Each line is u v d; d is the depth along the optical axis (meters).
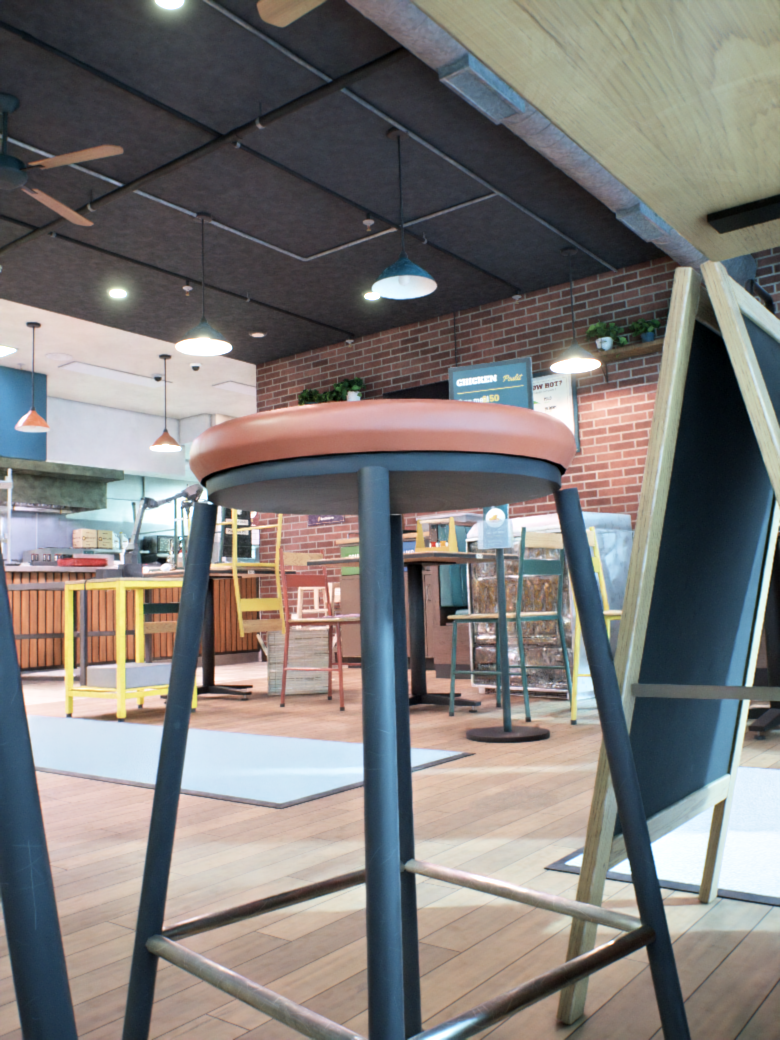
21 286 6.771
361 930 1.438
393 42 3.978
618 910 1.487
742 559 1.388
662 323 6.603
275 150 4.892
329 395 8.329
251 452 0.712
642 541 1.067
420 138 4.801
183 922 0.843
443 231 6.045
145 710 4.801
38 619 7.034
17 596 6.910
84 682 6.146
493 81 3.575
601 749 1.083
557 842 1.921
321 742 3.418
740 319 1.036
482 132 4.776
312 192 5.407
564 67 0.621
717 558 1.292
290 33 3.889
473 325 7.614
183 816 2.284
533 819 2.131
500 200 5.602
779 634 3.419
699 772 1.369
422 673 4.432
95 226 5.770
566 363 6.482
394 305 7.514
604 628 0.822
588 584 0.823
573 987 1.086
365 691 0.634
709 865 1.501
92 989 1.240
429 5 0.551
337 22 3.826
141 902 0.815
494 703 4.587
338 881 0.964
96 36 3.857
